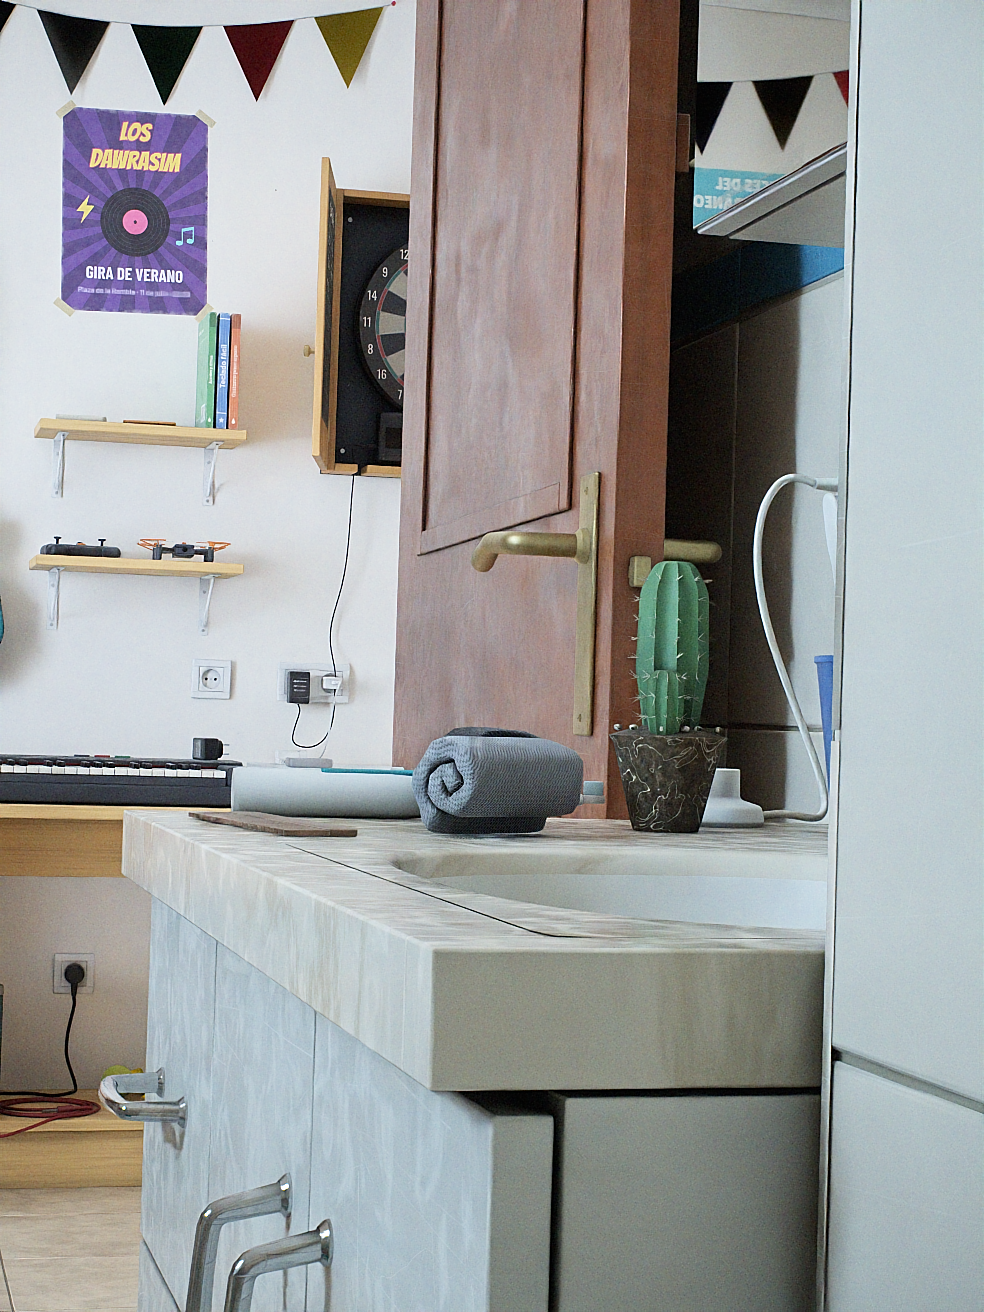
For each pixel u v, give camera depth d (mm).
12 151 4823
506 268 1912
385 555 5005
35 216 4832
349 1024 722
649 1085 636
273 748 4936
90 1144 4450
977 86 572
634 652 1566
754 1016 644
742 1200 642
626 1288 633
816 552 1595
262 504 4940
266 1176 963
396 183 5026
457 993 623
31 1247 3945
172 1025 1269
